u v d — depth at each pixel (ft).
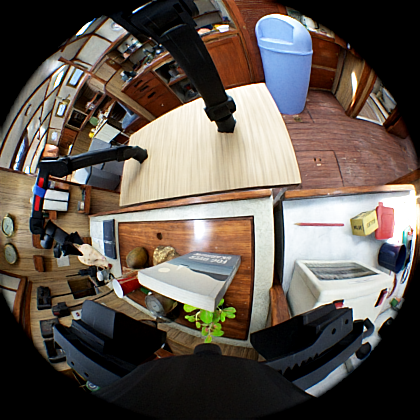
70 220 2.033
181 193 1.334
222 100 0.704
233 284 0.983
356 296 0.199
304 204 0.809
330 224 0.681
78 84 2.003
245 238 0.987
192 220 1.203
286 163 0.920
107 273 1.959
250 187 1.047
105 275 1.917
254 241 1.016
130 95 3.337
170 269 0.665
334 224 0.663
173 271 0.639
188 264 0.770
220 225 1.086
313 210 0.772
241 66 2.484
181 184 1.345
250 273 0.936
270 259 0.884
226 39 1.436
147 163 1.644
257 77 2.843
